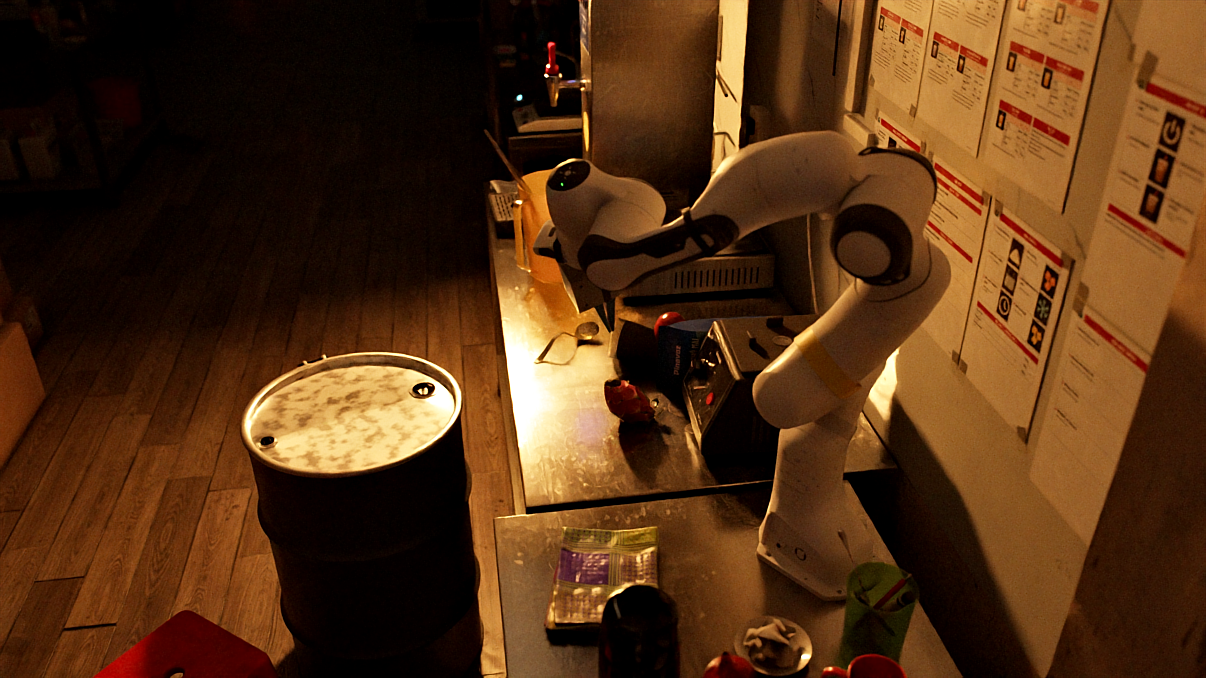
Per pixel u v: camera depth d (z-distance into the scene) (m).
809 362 1.410
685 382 2.006
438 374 2.267
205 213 4.934
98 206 5.012
